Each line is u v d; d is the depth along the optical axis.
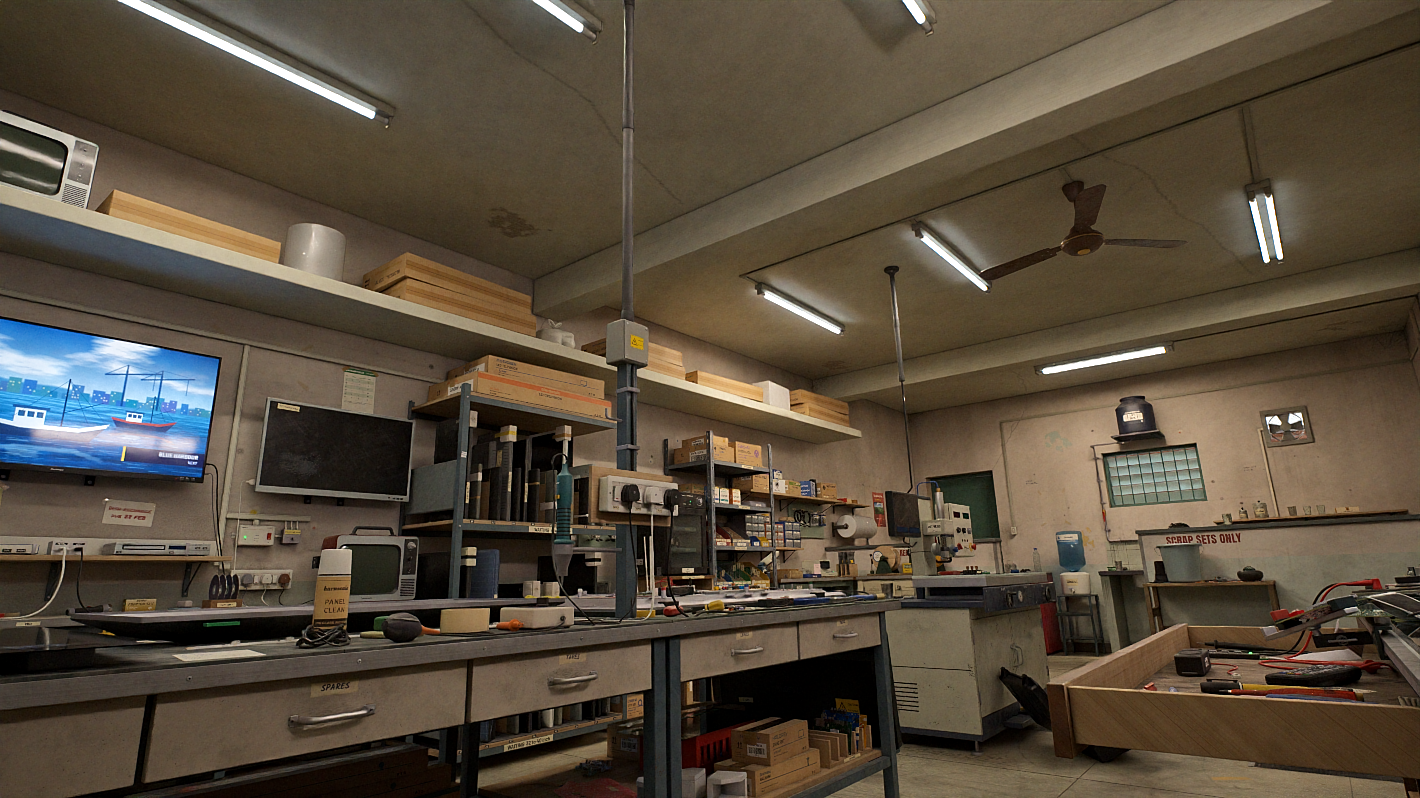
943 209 4.148
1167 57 2.633
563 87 3.038
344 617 1.358
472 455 4.087
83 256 2.916
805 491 6.821
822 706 2.839
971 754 3.549
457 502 3.587
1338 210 4.275
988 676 3.705
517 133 3.340
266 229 3.653
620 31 2.736
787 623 2.229
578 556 4.314
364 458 3.682
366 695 1.221
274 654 1.120
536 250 4.522
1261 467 7.025
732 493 5.580
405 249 4.240
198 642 1.395
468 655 1.348
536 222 4.171
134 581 2.996
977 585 3.714
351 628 1.609
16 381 2.708
